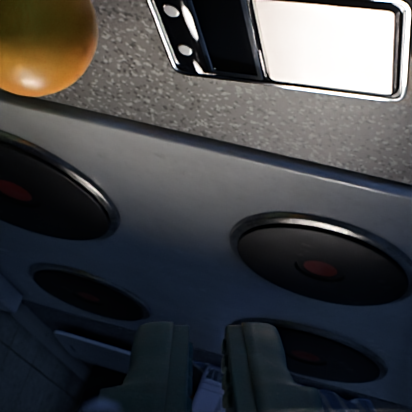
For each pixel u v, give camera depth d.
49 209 0.620
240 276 0.659
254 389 0.112
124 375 1.329
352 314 0.666
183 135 0.462
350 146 0.411
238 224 0.547
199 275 0.690
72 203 0.592
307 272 0.586
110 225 0.622
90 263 0.757
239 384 0.115
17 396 1.137
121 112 0.451
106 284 0.797
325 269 0.569
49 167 0.538
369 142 0.401
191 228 0.587
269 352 0.129
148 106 0.435
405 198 0.443
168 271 0.707
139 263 0.710
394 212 0.463
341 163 0.430
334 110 0.383
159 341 0.131
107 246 0.690
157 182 0.525
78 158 0.527
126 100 0.436
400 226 0.478
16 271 0.876
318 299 0.632
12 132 0.519
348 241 0.505
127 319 0.904
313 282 0.598
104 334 1.073
